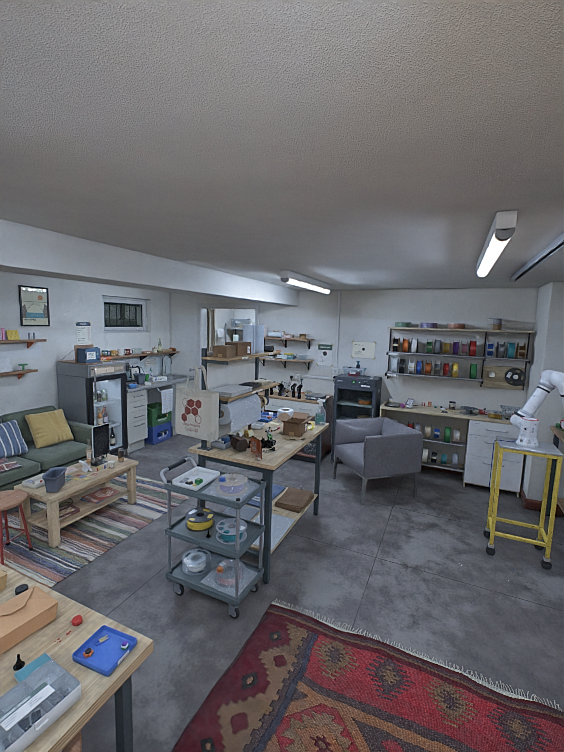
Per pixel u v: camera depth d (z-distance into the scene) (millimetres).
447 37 597
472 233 1835
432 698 1840
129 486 3658
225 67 683
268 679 1912
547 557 2852
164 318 6215
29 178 1264
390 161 1055
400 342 4789
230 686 1872
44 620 1306
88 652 1192
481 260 2190
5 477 3317
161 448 5304
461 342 4425
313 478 4424
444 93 741
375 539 3201
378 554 2993
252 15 565
